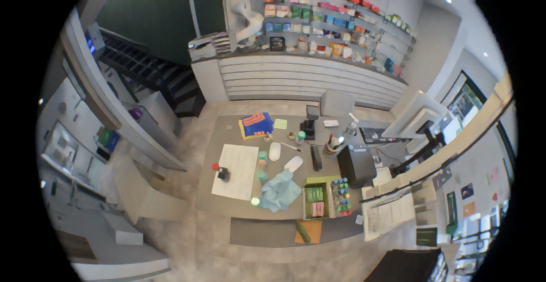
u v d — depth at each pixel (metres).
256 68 1.760
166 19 1.033
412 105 0.316
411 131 0.418
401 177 0.331
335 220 0.663
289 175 0.615
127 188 0.610
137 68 1.294
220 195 0.562
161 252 0.767
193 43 1.335
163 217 0.825
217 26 1.440
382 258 0.776
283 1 1.041
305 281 0.794
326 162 0.675
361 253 0.920
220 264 0.887
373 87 1.876
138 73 1.336
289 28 1.402
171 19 1.082
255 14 1.274
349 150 0.560
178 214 1.062
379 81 1.735
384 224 0.324
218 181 0.600
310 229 0.640
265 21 1.446
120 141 1.713
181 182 1.423
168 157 1.130
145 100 1.181
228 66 1.693
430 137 0.330
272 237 0.616
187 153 1.682
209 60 1.550
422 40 0.783
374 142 0.734
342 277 0.760
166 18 1.015
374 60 1.735
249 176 0.624
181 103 2.065
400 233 0.931
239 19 1.379
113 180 1.126
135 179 0.685
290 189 0.592
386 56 1.498
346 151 0.583
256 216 0.517
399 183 0.333
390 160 0.669
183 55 1.820
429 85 1.033
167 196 0.891
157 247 0.791
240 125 0.794
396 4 0.610
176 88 1.950
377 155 0.667
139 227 0.860
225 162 0.661
